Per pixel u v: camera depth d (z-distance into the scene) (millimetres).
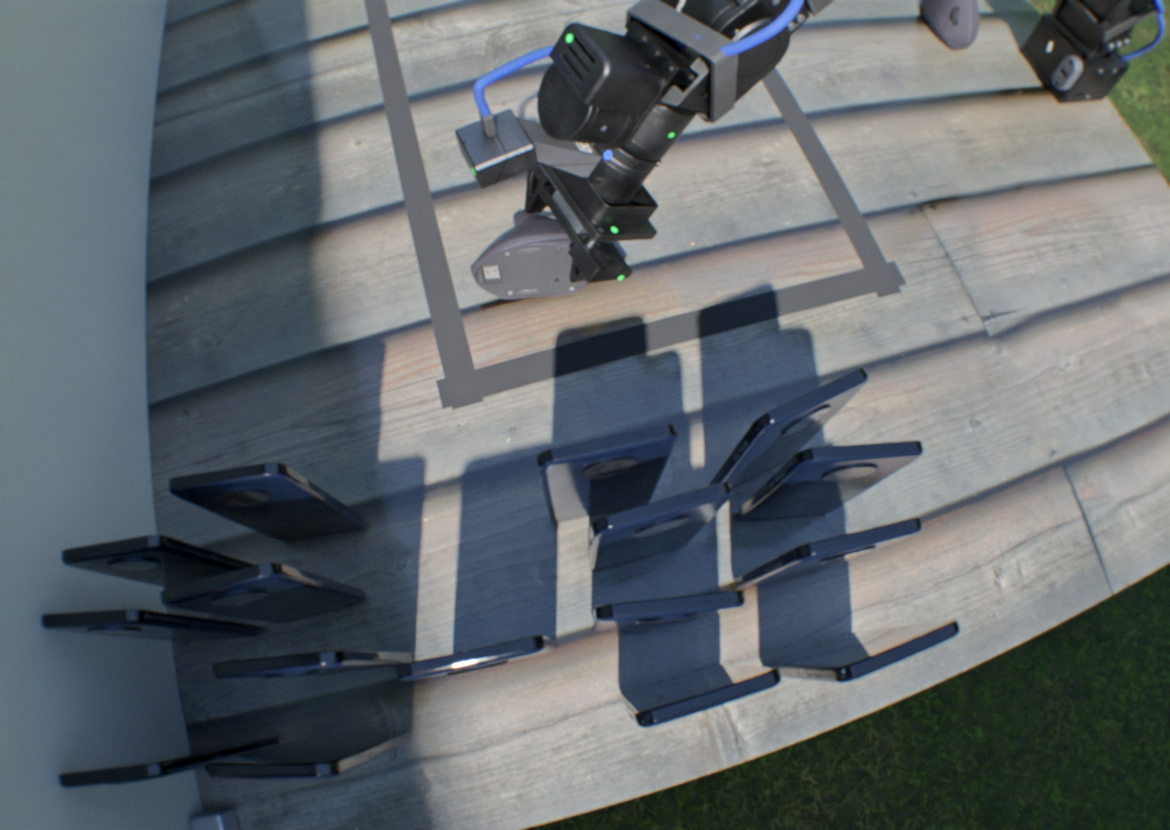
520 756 470
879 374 566
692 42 382
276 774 311
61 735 332
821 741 1151
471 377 567
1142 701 1138
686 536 470
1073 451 541
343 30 718
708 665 491
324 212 627
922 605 501
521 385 565
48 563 373
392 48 703
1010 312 587
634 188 505
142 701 428
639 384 564
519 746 473
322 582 415
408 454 547
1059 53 654
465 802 459
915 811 1098
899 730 1151
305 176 643
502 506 532
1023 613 495
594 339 578
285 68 699
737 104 668
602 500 481
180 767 330
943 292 593
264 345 581
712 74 386
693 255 605
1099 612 1207
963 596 502
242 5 746
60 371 436
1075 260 608
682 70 404
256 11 740
